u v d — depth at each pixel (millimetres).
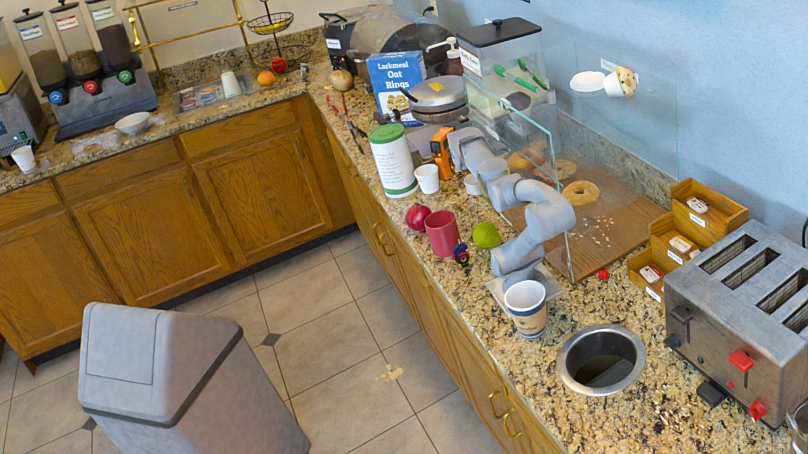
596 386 1443
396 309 2427
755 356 944
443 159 1733
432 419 1940
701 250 1334
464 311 1268
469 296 1312
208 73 2559
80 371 1182
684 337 1103
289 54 2821
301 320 2321
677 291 1062
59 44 2038
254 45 2691
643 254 1379
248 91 2381
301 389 1997
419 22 2172
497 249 1253
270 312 2346
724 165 1424
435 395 2036
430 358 2194
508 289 1189
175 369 1240
